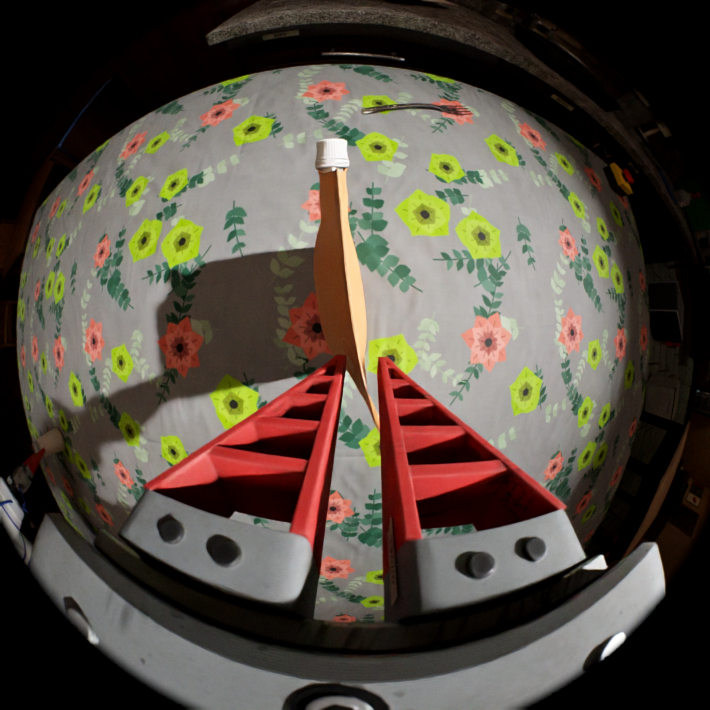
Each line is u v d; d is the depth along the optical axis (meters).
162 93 0.400
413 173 0.262
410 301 0.279
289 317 0.272
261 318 0.270
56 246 0.210
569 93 0.146
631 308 0.311
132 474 0.277
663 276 1.230
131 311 0.254
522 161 0.266
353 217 0.264
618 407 0.332
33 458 0.128
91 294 0.241
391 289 0.276
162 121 0.210
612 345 0.313
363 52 0.240
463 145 0.259
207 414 0.277
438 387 0.292
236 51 0.171
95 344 0.251
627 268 0.301
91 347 0.251
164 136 0.219
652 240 0.519
